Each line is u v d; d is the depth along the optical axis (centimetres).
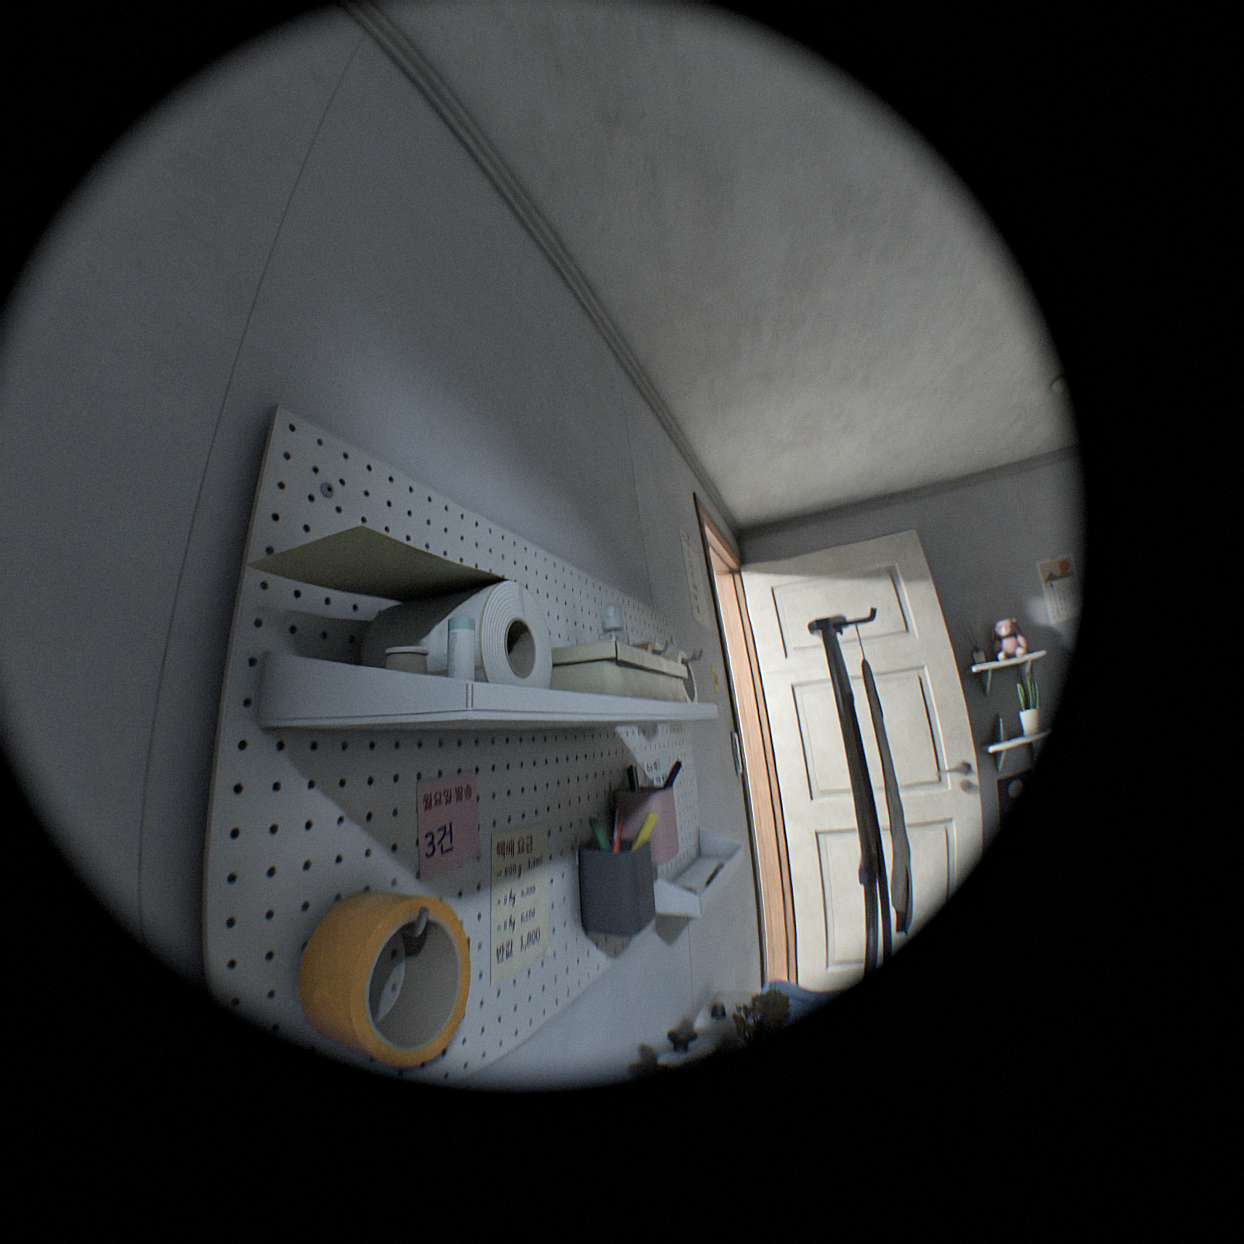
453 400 59.4
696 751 110.2
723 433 179.4
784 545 256.7
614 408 120.6
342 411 43.4
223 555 31.2
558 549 74.1
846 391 156.6
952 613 204.0
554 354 93.7
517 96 77.6
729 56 69.7
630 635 85.6
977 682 189.8
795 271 112.9
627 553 101.5
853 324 128.5
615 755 68.9
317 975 23.8
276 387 37.9
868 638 206.3
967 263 105.3
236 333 35.7
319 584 31.9
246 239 38.1
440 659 30.6
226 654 29.7
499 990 38.4
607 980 56.1
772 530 261.4
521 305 85.7
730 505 238.1
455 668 25.1
